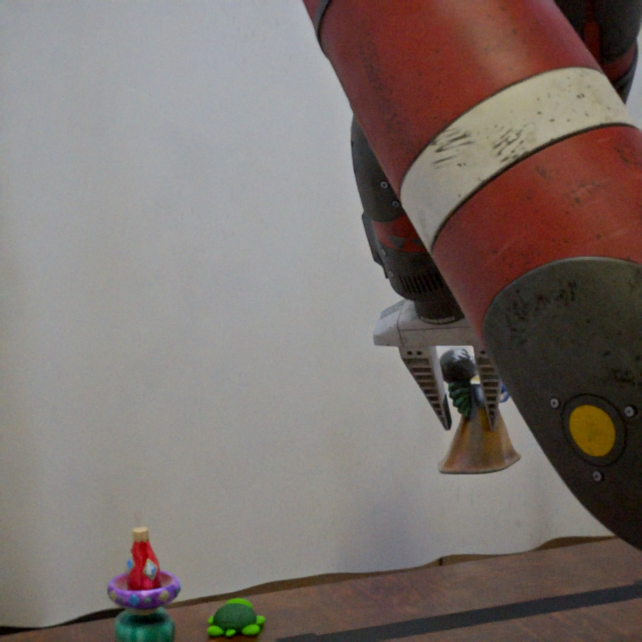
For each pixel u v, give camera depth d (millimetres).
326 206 1420
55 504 1353
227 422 1408
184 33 1344
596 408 571
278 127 1398
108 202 1341
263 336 1420
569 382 578
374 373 1445
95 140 1332
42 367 1335
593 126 602
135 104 1333
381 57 633
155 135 1344
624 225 580
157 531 1392
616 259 574
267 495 1442
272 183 1403
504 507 1500
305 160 1412
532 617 1319
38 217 1321
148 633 1066
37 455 1340
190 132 1357
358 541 1465
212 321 1389
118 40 1321
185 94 1351
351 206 1420
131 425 1373
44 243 1326
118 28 1320
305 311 1432
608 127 610
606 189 587
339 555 1470
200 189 1368
